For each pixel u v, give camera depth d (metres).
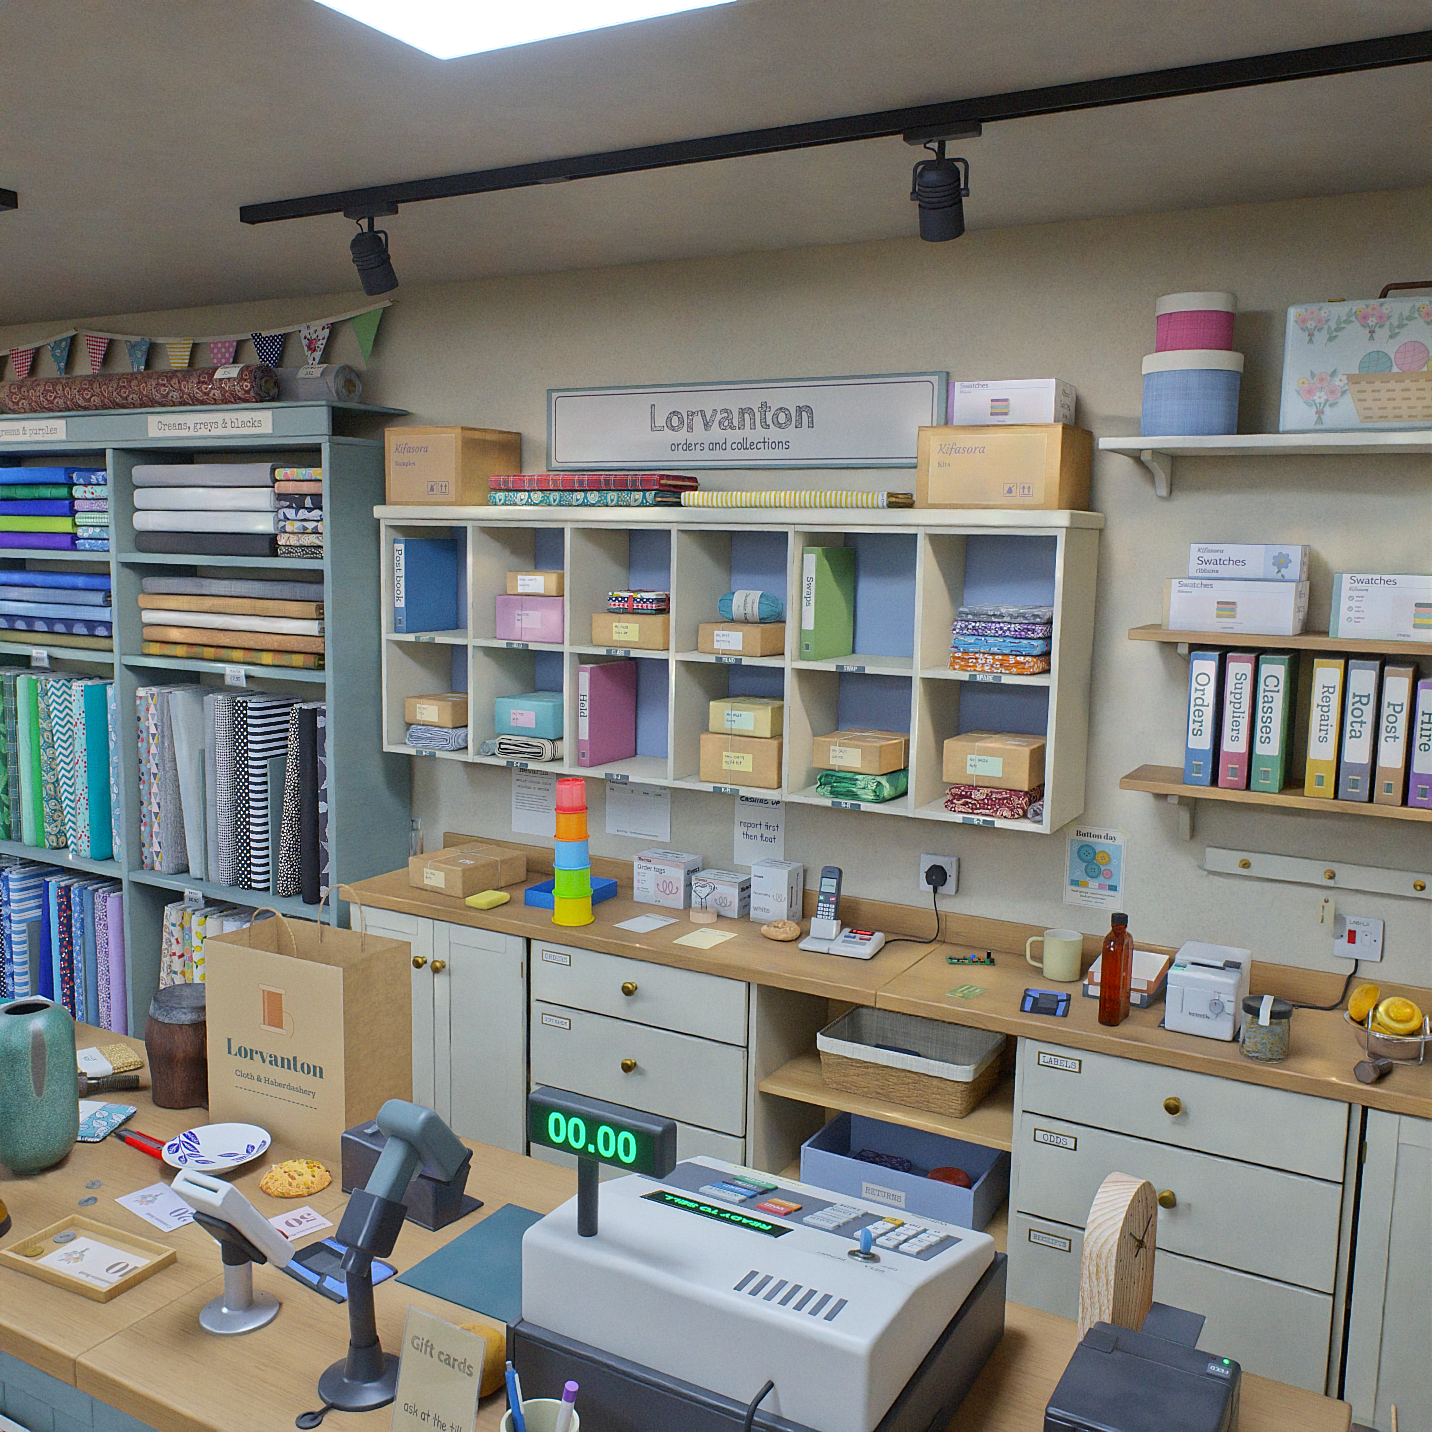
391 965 2.054
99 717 4.225
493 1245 1.771
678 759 3.198
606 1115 1.372
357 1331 1.461
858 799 2.967
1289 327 2.486
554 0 1.631
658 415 3.393
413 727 3.587
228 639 3.867
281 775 3.900
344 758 3.692
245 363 4.116
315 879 3.813
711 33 1.833
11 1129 1.906
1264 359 2.706
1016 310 2.941
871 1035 3.189
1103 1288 1.435
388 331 3.824
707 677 3.288
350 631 3.674
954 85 2.024
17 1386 1.619
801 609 3.001
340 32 1.854
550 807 3.707
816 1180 3.015
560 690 3.643
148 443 3.891
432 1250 1.762
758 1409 1.288
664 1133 1.341
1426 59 1.803
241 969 2.051
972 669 2.812
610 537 3.411
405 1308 1.629
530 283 3.566
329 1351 1.541
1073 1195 2.646
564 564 3.595
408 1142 1.496
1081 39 1.830
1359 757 2.504
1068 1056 2.622
